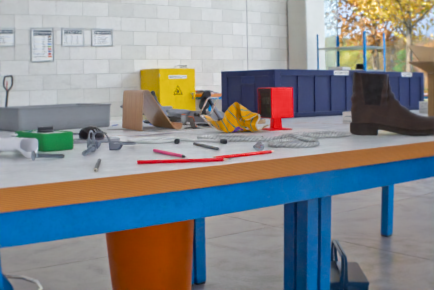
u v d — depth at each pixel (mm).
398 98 3631
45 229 1072
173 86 9194
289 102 2184
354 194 5947
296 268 2638
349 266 2974
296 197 1418
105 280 3403
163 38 9640
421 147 1680
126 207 1165
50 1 8510
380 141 1723
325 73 3085
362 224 4661
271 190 1373
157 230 2655
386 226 4235
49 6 8508
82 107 2490
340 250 2824
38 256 3886
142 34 9419
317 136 1841
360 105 1925
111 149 1603
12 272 3524
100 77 9058
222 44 10306
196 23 9979
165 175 1203
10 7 8171
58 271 3564
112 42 9119
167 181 1206
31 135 1636
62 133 1619
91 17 8903
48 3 8495
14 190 1027
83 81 8903
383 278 3325
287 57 11161
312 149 1543
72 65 8784
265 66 10873
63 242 4257
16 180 1097
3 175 1163
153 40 9538
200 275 3320
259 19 10733
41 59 8495
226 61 10375
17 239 1042
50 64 8585
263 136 1953
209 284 3326
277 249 4021
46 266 3663
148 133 2170
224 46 10332
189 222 2761
